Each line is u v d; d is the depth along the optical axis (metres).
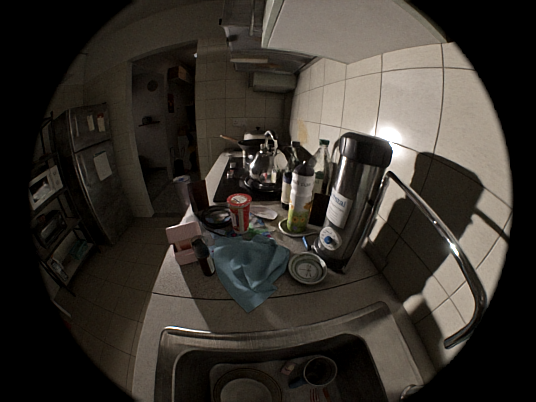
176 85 2.551
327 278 0.347
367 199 0.271
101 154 1.036
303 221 0.475
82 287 0.677
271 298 0.302
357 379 0.159
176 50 1.696
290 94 1.182
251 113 1.437
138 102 2.589
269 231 0.498
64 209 0.798
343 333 0.222
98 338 0.399
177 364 0.149
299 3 0.136
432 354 0.101
